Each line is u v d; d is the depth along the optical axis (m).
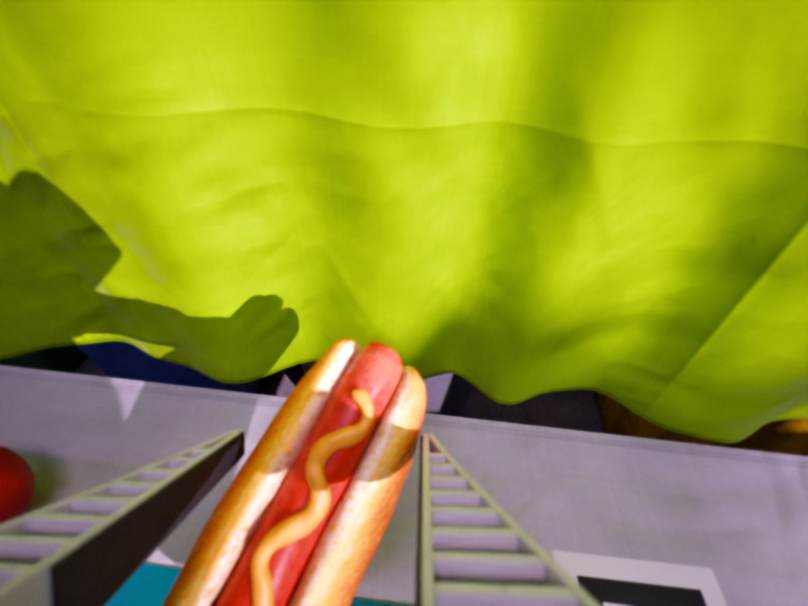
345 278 0.227
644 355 0.250
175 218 0.193
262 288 0.240
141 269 0.229
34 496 0.224
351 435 0.123
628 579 0.202
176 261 0.211
